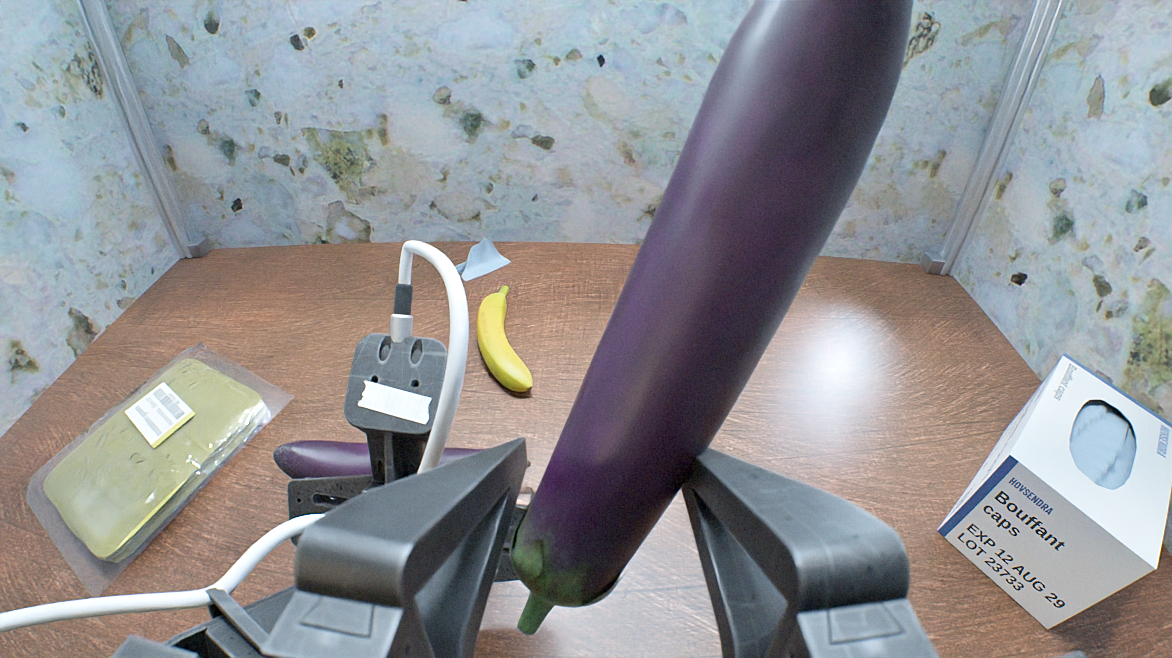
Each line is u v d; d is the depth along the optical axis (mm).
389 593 65
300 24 518
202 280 666
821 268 697
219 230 720
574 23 530
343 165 653
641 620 326
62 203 480
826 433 458
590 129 620
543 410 483
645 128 616
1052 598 278
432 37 540
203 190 670
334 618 63
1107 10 366
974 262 647
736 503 91
